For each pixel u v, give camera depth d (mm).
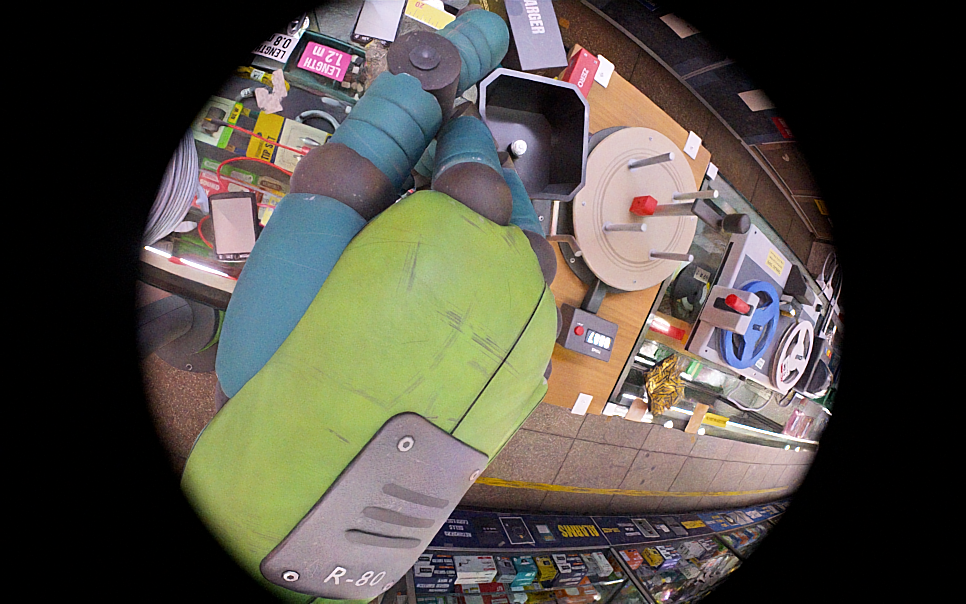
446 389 53
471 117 83
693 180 431
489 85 169
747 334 543
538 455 1789
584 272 450
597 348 439
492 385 61
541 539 1627
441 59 63
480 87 165
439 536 1409
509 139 212
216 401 52
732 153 1680
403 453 50
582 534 1776
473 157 62
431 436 53
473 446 63
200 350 1052
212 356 1117
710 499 2608
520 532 1628
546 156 223
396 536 54
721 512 2604
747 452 2603
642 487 2189
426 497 56
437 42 63
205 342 1018
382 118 59
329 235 52
